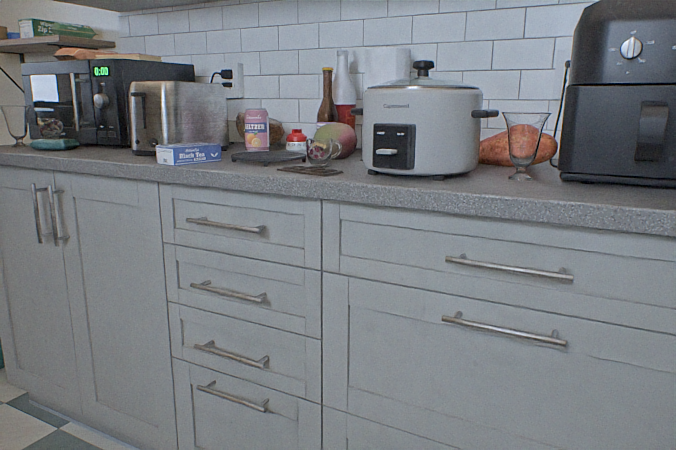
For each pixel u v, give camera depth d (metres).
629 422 0.844
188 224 1.232
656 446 0.832
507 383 0.931
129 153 1.443
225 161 1.267
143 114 1.328
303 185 1.003
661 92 0.820
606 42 0.843
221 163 1.227
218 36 1.795
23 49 2.156
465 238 0.914
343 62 1.462
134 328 1.410
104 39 2.076
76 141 1.574
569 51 1.264
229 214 1.165
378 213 0.977
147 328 1.383
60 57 1.698
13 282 1.657
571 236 0.822
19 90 2.408
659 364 0.799
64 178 1.411
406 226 0.955
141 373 1.435
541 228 0.842
